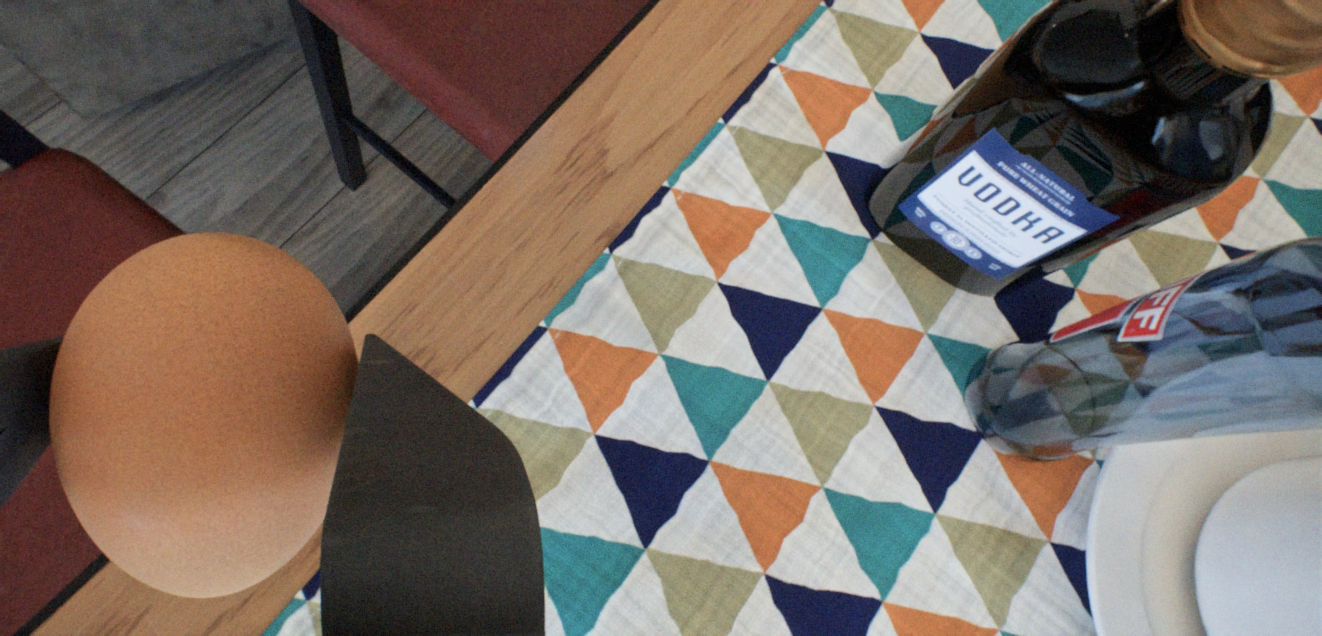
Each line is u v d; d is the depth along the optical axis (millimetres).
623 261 283
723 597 257
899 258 299
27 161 541
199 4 927
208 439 119
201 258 127
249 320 124
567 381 268
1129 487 270
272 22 1014
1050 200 234
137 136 1030
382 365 126
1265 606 243
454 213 281
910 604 266
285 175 1045
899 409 283
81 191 539
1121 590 261
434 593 75
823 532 268
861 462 276
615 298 278
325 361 131
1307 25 170
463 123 606
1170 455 279
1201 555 265
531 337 270
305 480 129
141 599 235
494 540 77
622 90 302
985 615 268
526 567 76
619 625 250
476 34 613
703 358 277
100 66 927
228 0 945
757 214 295
